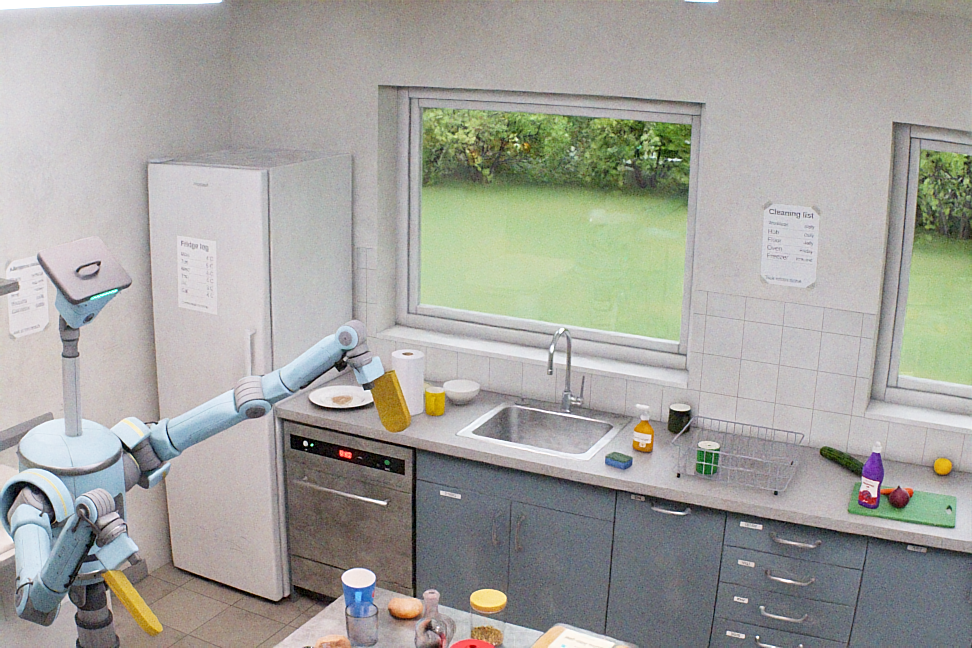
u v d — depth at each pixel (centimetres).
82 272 271.4
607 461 380.4
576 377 436.2
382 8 439.5
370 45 446.1
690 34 384.0
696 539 364.7
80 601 298.2
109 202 425.7
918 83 349.2
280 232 420.2
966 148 361.5
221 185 413.0
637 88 398.3
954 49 340.0
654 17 388.7
